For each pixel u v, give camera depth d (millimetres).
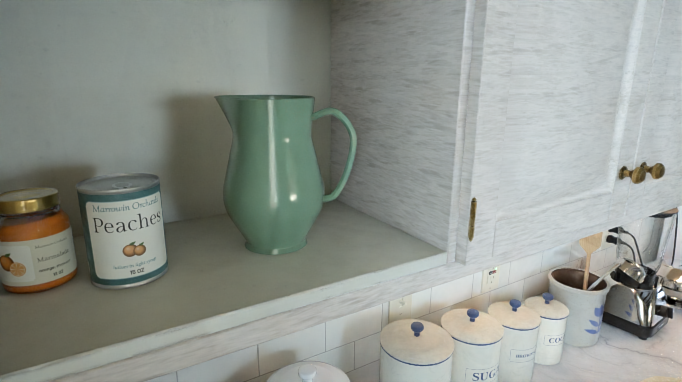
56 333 397
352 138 553
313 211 563
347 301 512
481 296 1187
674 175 876
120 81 618
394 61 634
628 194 783
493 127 548
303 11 739
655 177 762
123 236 466
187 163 693
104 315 427
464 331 945
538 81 577
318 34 763
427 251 589
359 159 747
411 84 608
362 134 730
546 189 646
